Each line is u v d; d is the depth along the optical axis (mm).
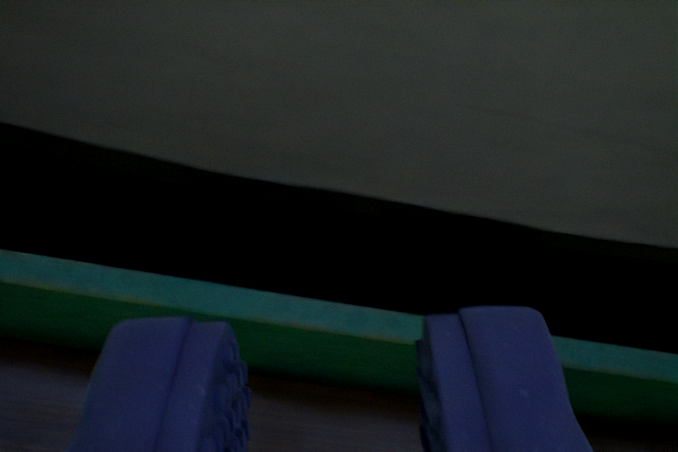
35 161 921
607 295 1160
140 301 399
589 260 1032
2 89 788
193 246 1110
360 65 678
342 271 1144
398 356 447
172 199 957
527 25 608
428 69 675
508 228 946
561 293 1168
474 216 934
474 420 85
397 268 1114
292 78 704
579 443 82
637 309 1197
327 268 1140
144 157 868
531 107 717
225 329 104
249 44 664
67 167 923
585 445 82
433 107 730
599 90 681
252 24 639
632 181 815
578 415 555
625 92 679
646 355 446
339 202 927
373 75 690
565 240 960
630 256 1000
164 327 102
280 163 850
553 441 82
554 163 803
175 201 961
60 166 923
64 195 1000
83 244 1146
